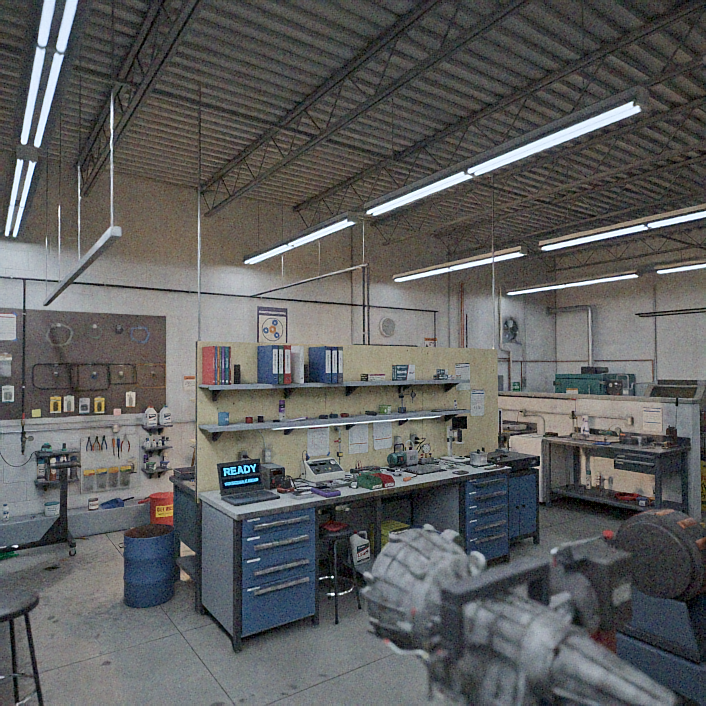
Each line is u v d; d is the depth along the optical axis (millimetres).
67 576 4605
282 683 3026
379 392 4913
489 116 4714
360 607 3954
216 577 3626
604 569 1659
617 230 5336
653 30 3530
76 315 5894
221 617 3545
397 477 4433
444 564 1620
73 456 5719
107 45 3739
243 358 4150
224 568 3509
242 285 7050
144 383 6293
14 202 4344
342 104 4569
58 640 3518
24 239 5643
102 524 5794
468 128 5121
